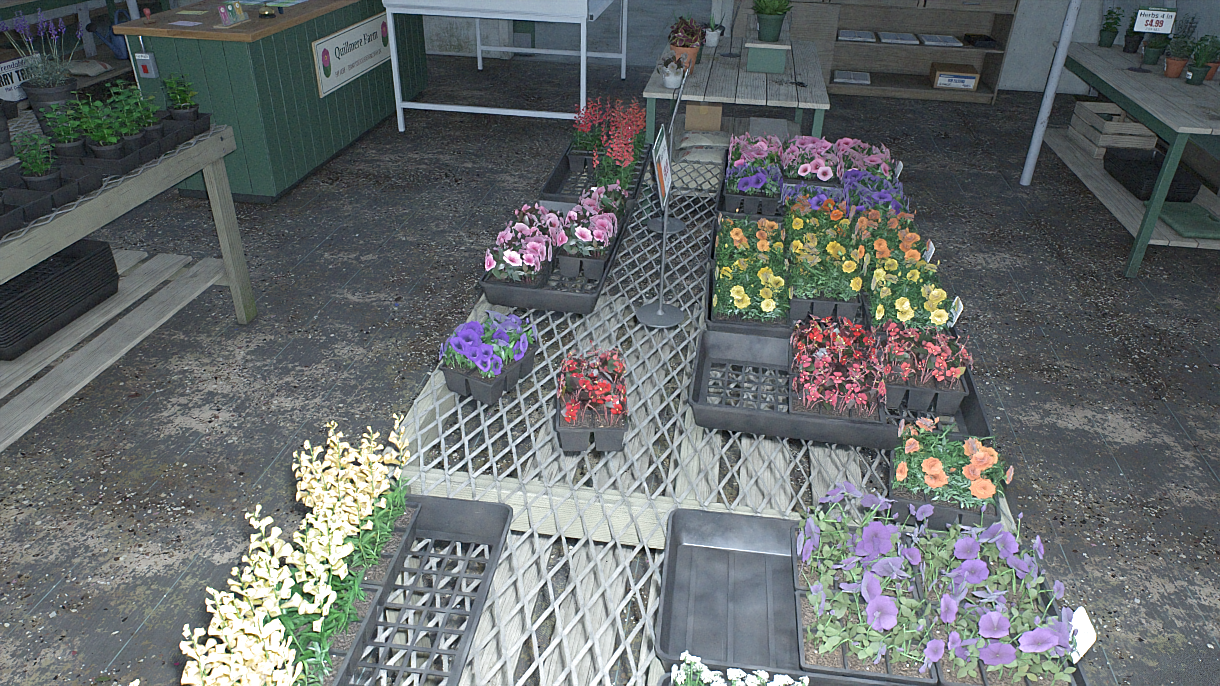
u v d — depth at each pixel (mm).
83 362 2761
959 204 4877
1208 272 4167
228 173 4516
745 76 4459
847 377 1575
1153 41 4712
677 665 1092
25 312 2763
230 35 4113
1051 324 3667
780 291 1863
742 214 2377
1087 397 3182
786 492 2298
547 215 2167
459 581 1258
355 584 1095
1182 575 2407
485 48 7200
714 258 2117
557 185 2667
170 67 4263
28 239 2303
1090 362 3401
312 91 4824
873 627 1061
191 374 3159
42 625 2154
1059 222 4677
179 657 2083
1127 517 2612
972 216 4723
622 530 1367
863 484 1481
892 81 7022
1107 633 2221
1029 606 1121
